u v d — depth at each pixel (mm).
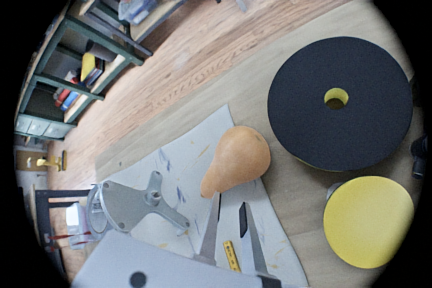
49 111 2259
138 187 351
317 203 201
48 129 2353
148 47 1890
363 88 168
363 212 139
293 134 196
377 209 134
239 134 192
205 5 1565
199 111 305
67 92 2090
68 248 2261
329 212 151
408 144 162
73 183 2345
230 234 245
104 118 2121
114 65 1813
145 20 1556
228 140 193
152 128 357
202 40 1507
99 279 51
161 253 69
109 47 1561
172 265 66
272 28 1202
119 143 406
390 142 150
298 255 201
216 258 249
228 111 275
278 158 230
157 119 353
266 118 246
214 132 282
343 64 180
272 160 234
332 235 147
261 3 1275
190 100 318
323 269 185
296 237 205
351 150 167
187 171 297
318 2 1063
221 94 288
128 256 62
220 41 1408
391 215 127
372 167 178
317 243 193
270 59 255
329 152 176
